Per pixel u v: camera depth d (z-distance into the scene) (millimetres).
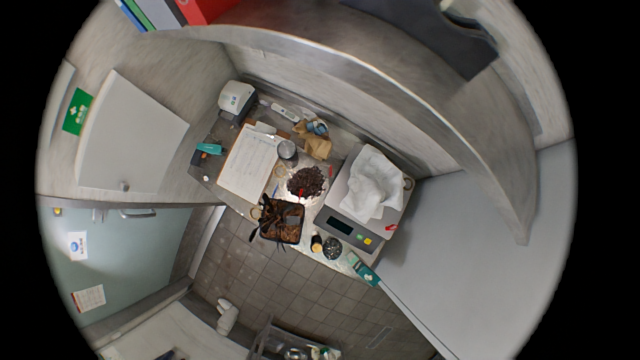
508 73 86
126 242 496
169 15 86
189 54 391
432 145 450
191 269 1376
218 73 589
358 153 590
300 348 1064
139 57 218
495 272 153
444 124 100
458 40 72
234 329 1181
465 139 96
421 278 383
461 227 334
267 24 108
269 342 1110
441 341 166
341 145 691
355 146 593
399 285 456
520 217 86
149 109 299
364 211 511
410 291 390
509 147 96
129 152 288
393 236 688
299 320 1328
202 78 526
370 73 106
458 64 95
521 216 86
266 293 1365
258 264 1399
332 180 675
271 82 661
